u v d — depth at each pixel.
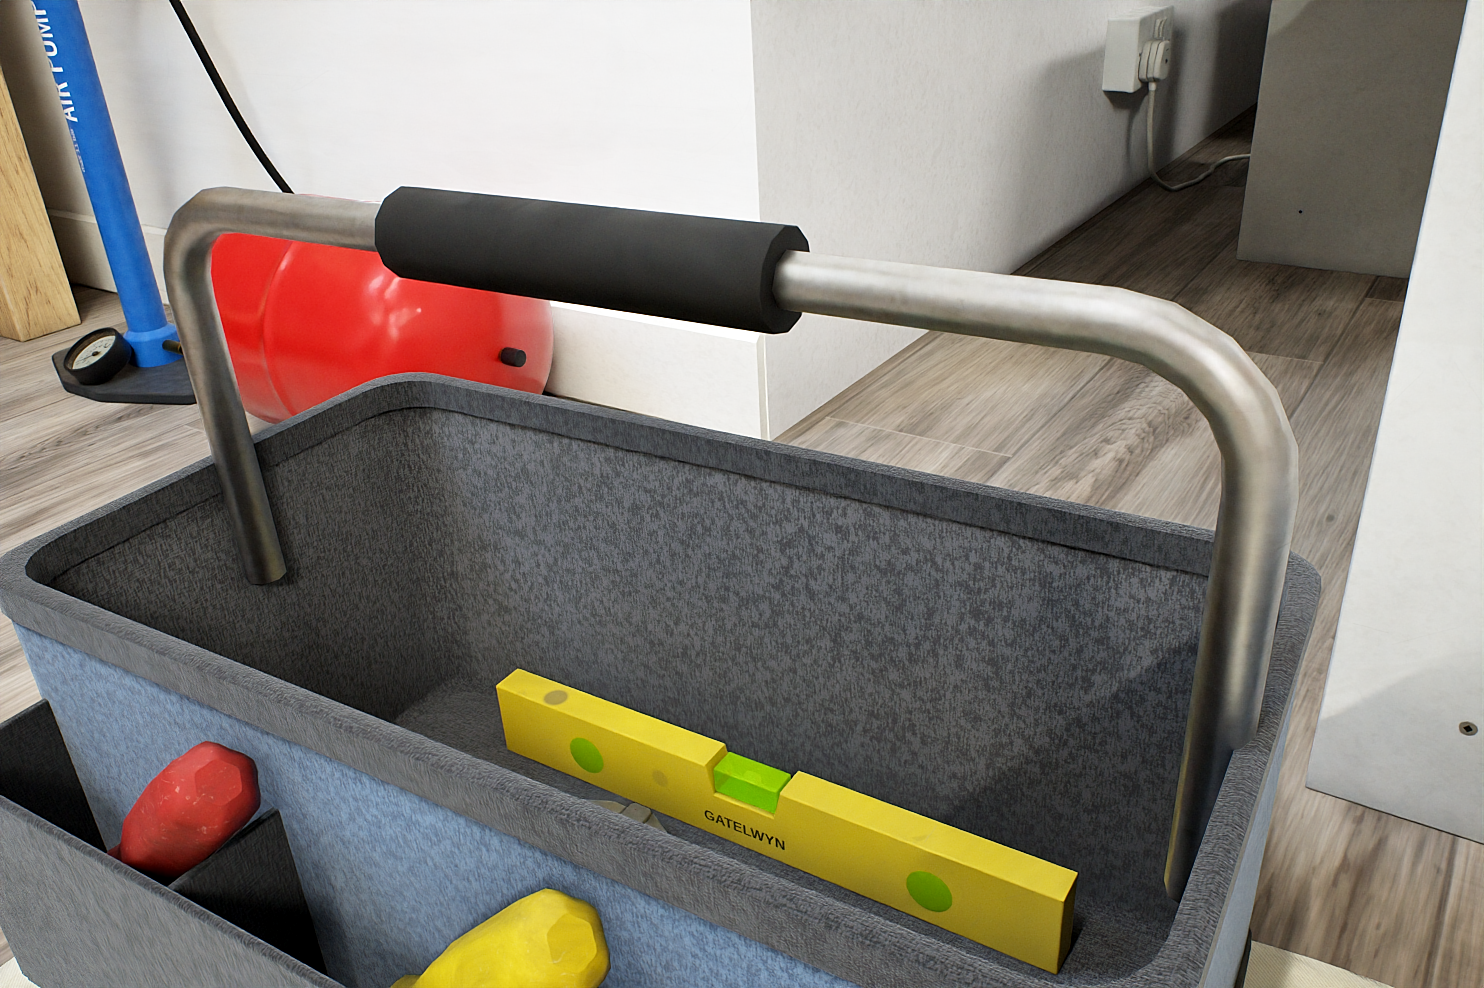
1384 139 1.241
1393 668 0.550
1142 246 1.438
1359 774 0.581
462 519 0.639
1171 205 1.597
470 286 0.400
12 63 1.413
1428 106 1.208
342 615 0.614
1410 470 0.511
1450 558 0.516
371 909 0.399
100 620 0.415
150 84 1.278
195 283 0.489
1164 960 0.266
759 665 0.570
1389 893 0.538
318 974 0.339
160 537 0.515
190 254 0.478
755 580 0.548
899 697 0.533
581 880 0.327
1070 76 1.393
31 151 1.471
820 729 0.567
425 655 0.674
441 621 0.675
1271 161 1.309
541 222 0.371
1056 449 0.958
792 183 0.942
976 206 1.249
